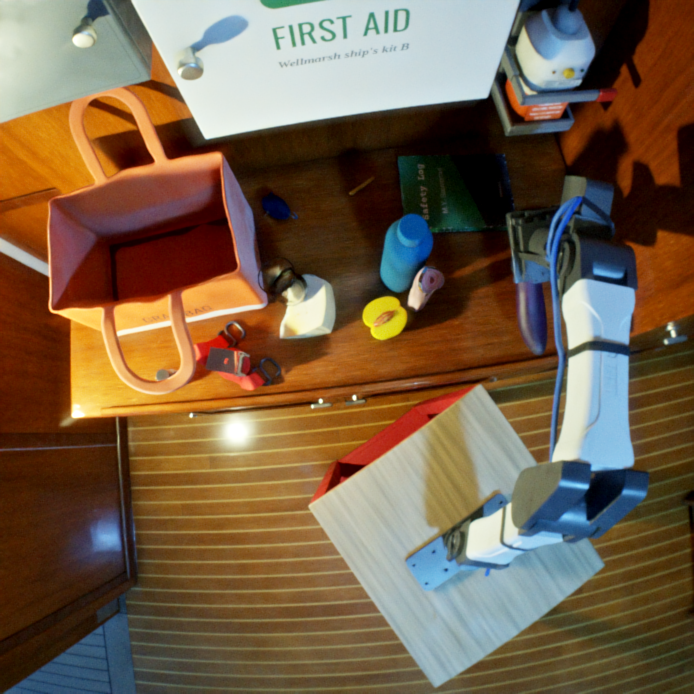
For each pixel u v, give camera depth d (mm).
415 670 1364
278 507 1621
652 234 605
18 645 957
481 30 441
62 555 1245
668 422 1408
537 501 391
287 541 1582
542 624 1319
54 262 758
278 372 846
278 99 544
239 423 1729
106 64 544
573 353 433
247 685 1451
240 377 838
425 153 912
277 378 852
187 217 929
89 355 933
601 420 372
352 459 1482
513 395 1566
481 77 515
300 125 837
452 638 685
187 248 952
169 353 903
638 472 343
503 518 517
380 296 856
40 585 1114
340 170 936
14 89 559
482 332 803
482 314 811
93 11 462
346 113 579
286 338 868
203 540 1635
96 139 817
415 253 673
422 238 644
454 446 779
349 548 766
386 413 1640
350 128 855
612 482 363
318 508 796
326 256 895
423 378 785
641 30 526
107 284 956
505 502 726
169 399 879
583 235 456
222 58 471
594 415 377
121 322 856
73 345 946
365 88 533
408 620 710
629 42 562
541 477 398
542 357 754
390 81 522
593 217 479
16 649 944
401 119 834
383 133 875
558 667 1256
